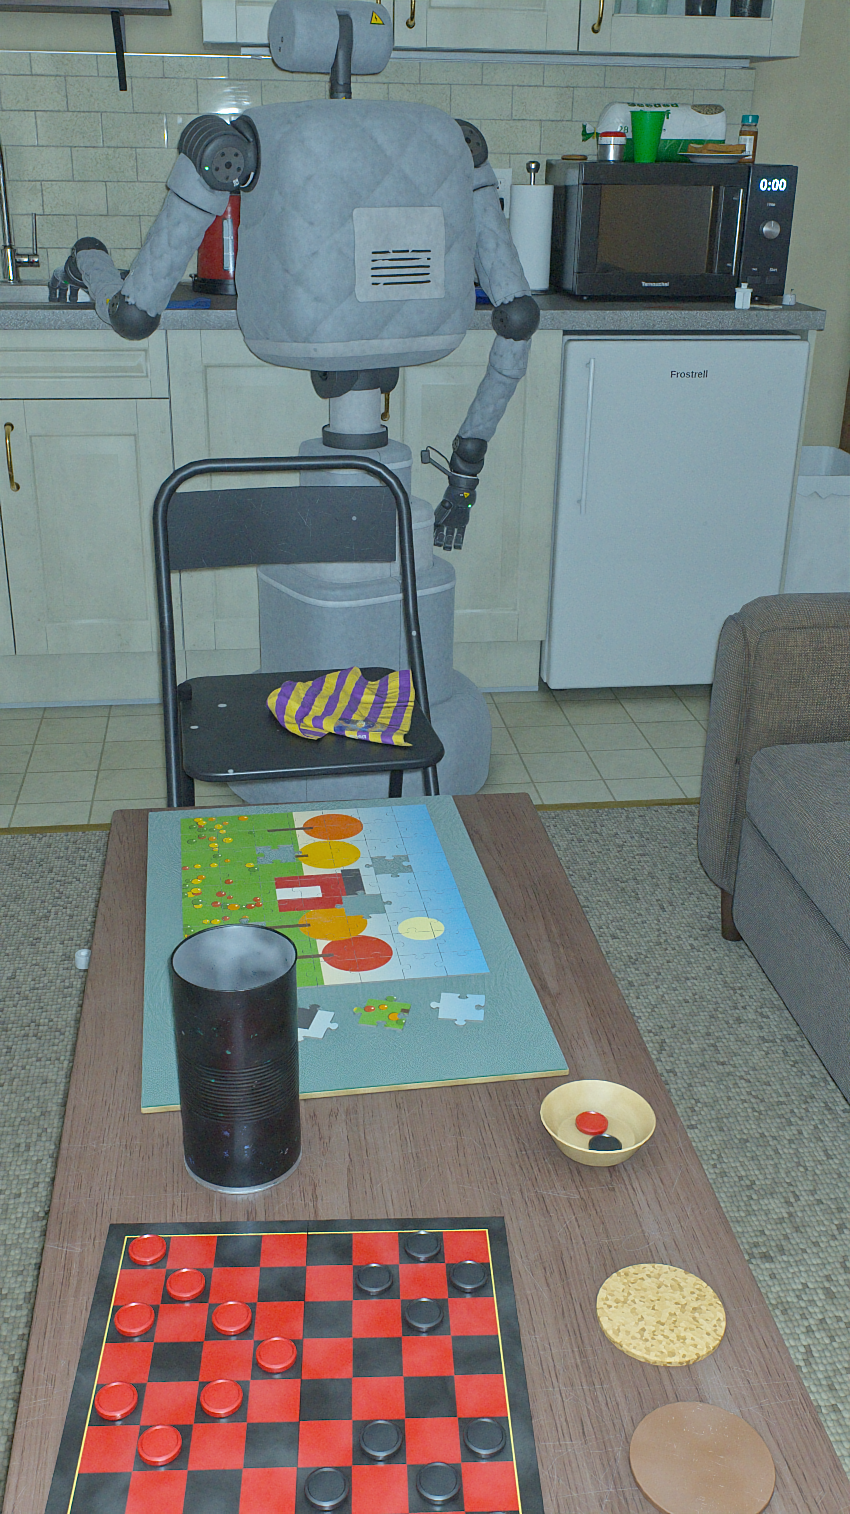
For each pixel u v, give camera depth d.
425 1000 1.413
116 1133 1.231
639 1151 1.220
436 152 2.454
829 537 3.503
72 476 3.040
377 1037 1.354
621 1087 1.256
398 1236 1.117
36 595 3.134
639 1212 1.150
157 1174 1.183
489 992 1.429
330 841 1.724
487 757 2.916
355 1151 1.214
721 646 2.187
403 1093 1.288
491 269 2.674
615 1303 1.053
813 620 2.116
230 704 2.119
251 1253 1.098
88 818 2.775
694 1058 2.080
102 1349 1.009
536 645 3.410
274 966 1.178
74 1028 2.125
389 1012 1.389
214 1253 1.097
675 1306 1.051
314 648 2.713
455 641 3.309
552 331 3.047
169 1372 0.991
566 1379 0.994
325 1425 0.953
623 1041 1.368
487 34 3.030
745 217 3.125
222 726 2.040
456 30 3.019
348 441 2.673
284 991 1.110
